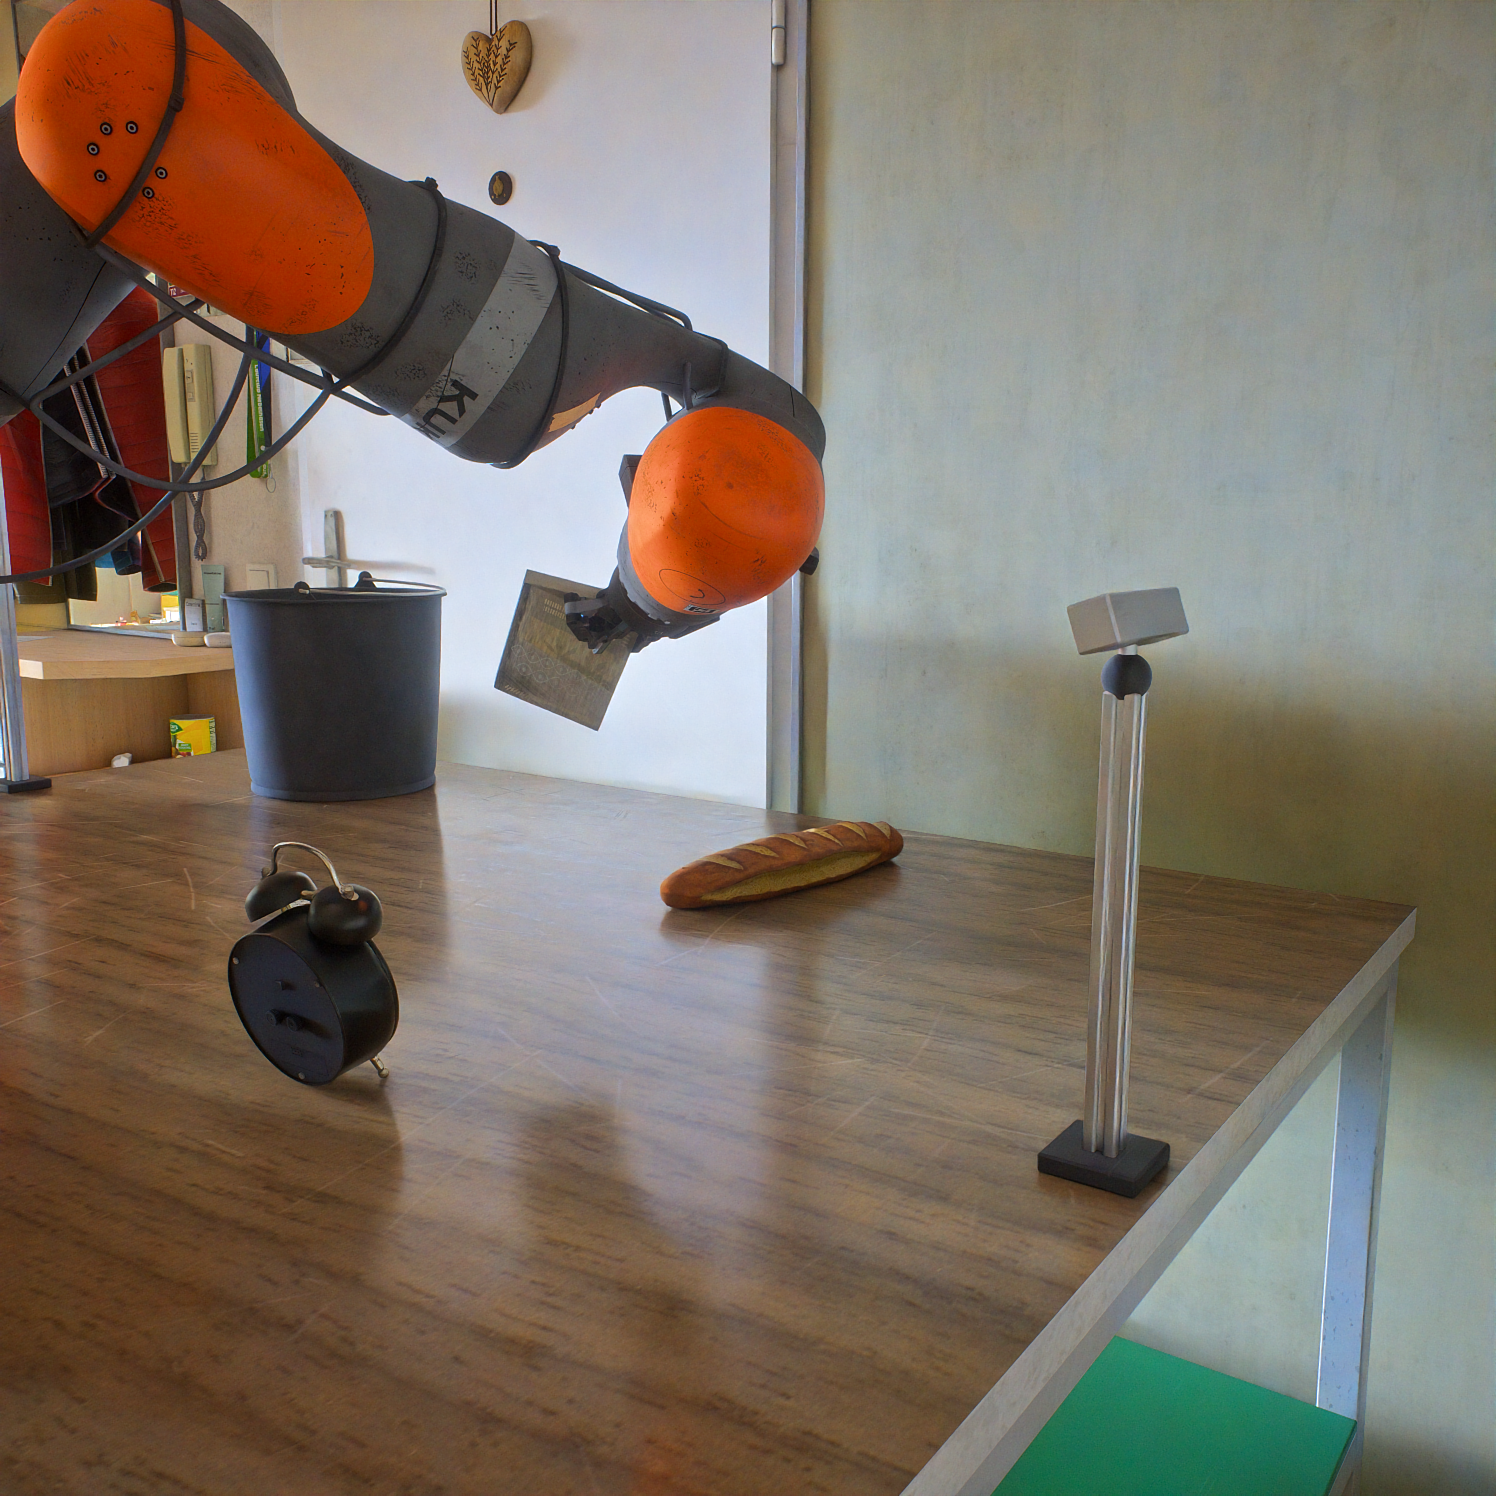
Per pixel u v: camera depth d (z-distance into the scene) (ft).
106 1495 1.889
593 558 7.033
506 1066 3.297
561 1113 3.044
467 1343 2.217
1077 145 5.281
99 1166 2.807
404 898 4.695
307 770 6.170
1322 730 5.057
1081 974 3.964
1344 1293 4.816
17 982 3.874
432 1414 2.047
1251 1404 4.924
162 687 9.033
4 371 2.707
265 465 8.448
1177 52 5.036
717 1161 2.825
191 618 9.024
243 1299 2.340
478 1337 2.233
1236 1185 5.471
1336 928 4.417
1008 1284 2.389
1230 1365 5.588
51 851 5.315
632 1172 2.778
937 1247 2.505
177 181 2.377
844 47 5.774
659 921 4.445
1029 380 5.508
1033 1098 3.134
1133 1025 3.578
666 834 5.620
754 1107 3.077
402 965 4.015
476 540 7.486
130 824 5.762
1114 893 2.691
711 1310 2.307
